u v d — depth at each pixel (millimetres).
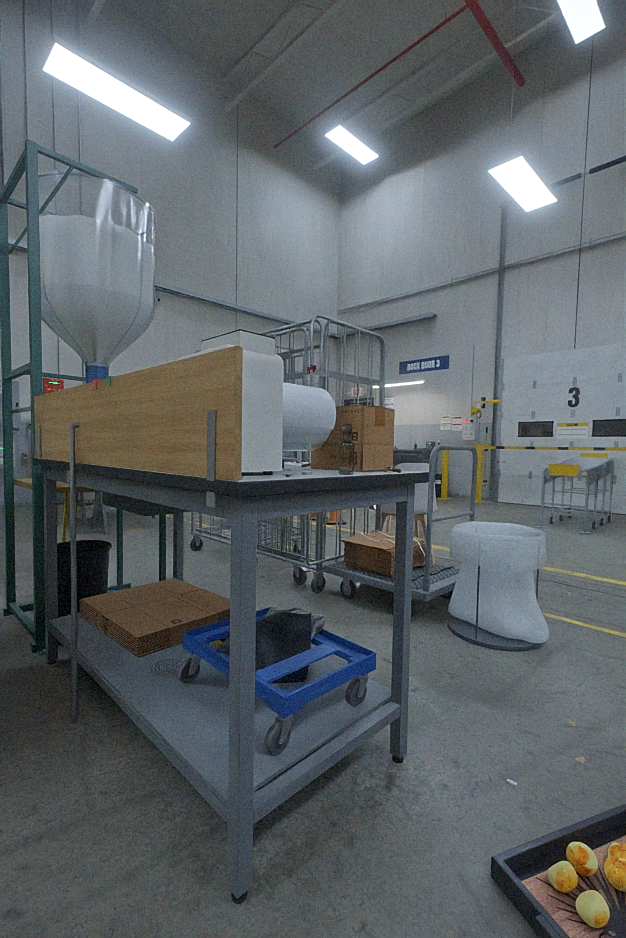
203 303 8444
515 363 7990
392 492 1258
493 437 8328
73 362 6910
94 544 2486
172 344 8045
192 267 8246
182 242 8082
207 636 1458
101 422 1343
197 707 1297
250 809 944
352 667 1260
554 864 1030
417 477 1287
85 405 1438
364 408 1249
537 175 5228
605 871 995
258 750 1120
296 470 1274
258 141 9147
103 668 1513
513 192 5567
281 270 9751
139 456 1159
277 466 1052
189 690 1386
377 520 3314
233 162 8754
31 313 1958
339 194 10921
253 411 993
